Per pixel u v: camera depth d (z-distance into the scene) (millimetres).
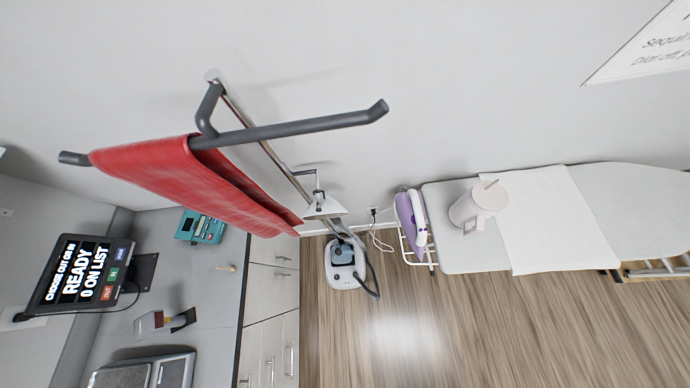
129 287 911
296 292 1504
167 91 463
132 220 1042
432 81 488
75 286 726
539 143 762
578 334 1337
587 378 1257
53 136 562
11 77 413
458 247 821
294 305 1437
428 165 852
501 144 750
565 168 879
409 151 748
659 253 727
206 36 370
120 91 455
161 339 816
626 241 753
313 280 1682
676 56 471
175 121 543
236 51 396
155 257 948
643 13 389
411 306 1520
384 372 1398
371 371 1409
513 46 426
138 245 990
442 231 853
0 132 537
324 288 1648
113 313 882
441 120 612
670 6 378
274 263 1214
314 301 1622
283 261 1344
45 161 655
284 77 451
